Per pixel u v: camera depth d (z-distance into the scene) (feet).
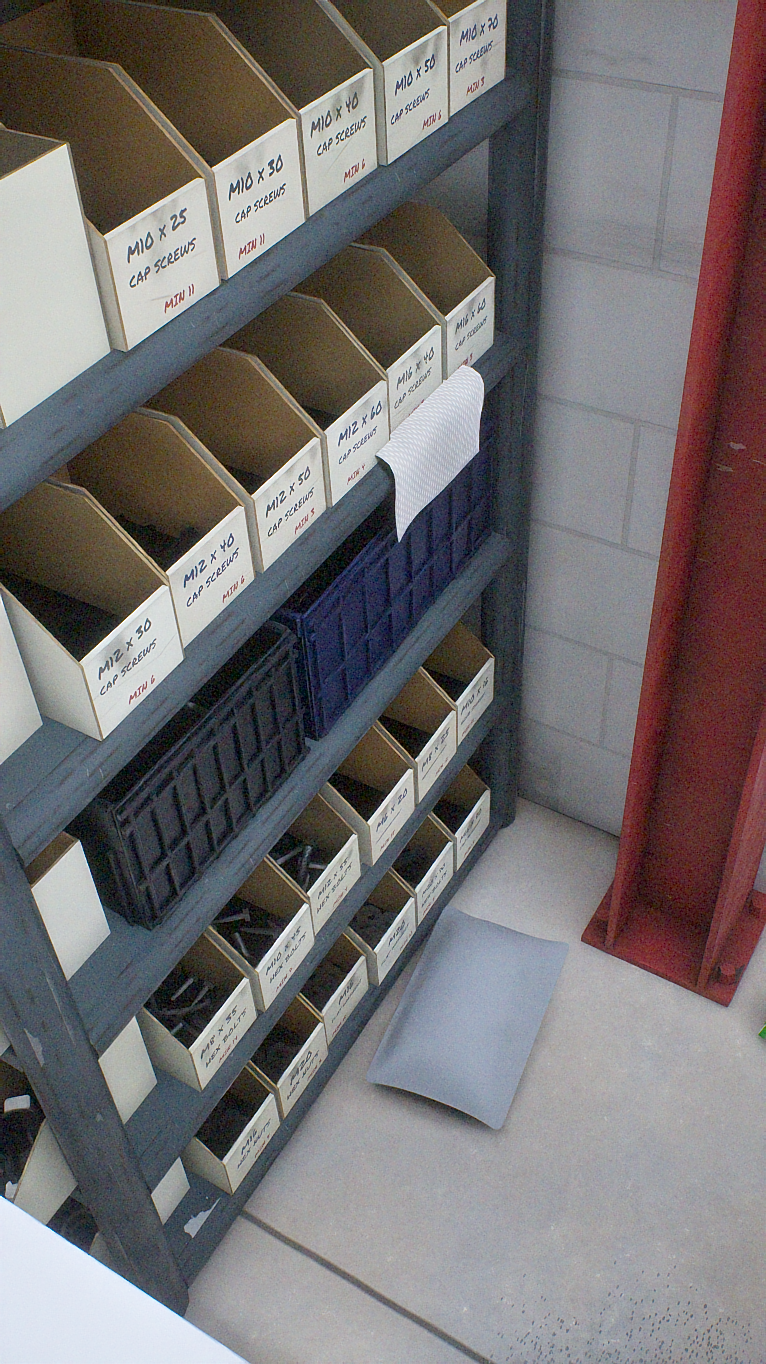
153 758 4.743
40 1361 2.896
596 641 6.150
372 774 5.810
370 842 5.475
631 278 4.844
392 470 4.338
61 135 3.221
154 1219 4.751
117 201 3.260
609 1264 5.390
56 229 2.752
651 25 4.227
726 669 5.313
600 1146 5.760
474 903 6.740
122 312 2.976
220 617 3.840
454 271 4.788
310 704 4.664
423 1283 5.367
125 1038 4.557
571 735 6.678
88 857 4.103
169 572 3.556
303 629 4.396
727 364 4.431
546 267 5.008
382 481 4.366
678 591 4.976
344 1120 5.901
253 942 5.233
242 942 5.162
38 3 4.444
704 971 6.144
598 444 5.411
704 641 5.280
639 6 4.209
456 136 3.995
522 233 4.678
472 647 6.135
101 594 3.716
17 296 2.719
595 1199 5.589
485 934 6.047
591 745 6.644
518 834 7.058
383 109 3.632
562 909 6.689
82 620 3.723
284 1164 5.763
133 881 4.027
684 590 5.064
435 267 4.821
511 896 6.762
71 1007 3.728
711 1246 5.425
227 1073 4.951
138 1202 4.553
